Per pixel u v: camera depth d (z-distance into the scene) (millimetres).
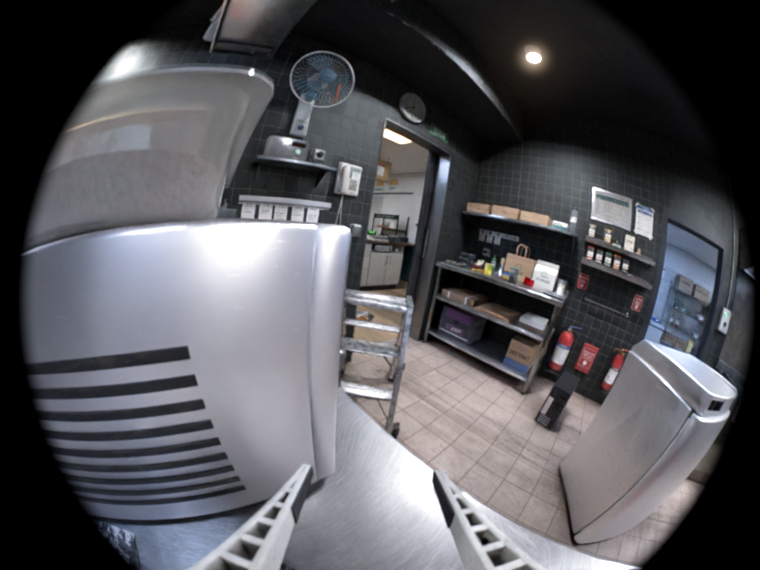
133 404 58
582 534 379
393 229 5378
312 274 116
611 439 610
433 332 2526
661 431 310
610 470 501
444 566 100
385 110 1405
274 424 125
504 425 1414
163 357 70
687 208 622
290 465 144
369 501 171
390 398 1216
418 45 849
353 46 900
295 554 97
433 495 184
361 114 1306
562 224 1652
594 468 621
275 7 246
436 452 1177
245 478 117
